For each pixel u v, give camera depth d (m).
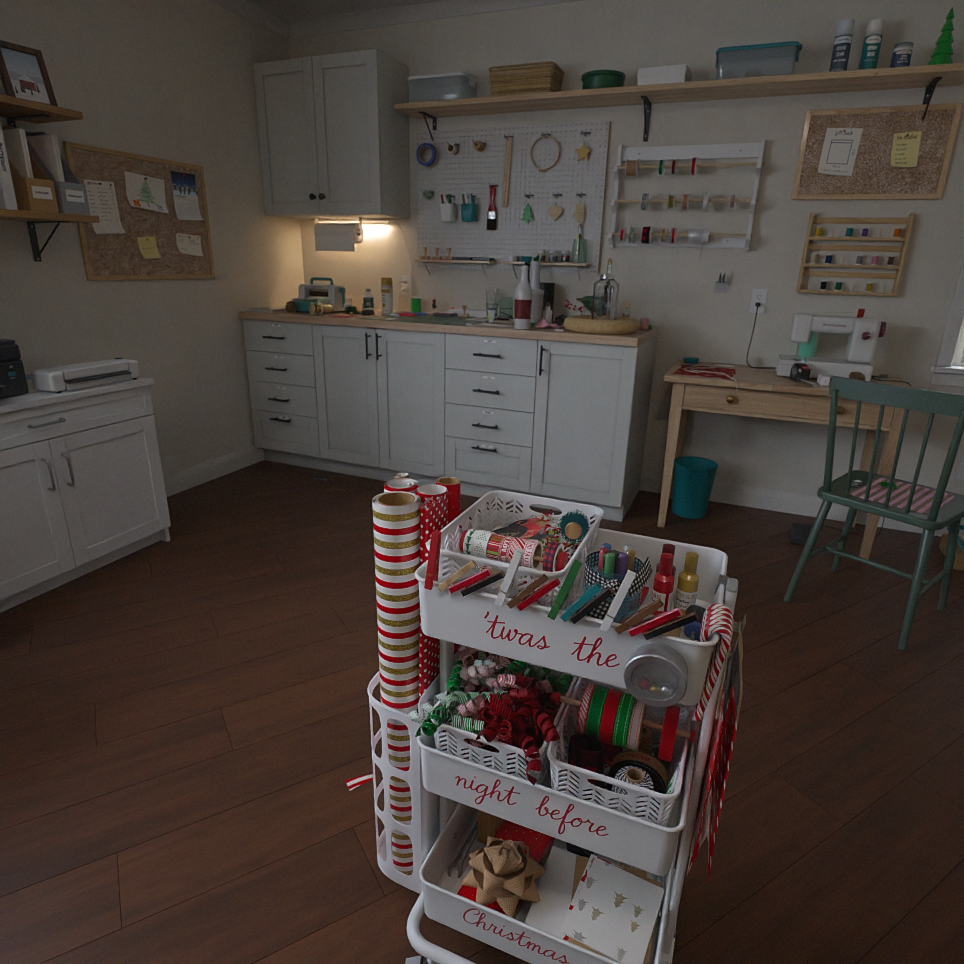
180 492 3.302
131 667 1.892
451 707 0.996
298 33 3.492
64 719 1.672
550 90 2.911
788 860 1.325
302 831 1.365
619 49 2.924
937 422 2.875
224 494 3.290
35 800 1.420
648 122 2.963
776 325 3.015
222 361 3.459
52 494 2.206
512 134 3.199
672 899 1.005
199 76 3.041
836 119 2.673
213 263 3.277
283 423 3.629
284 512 3.078
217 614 2.186
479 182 3.338
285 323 3.412
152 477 2.585
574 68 3.021
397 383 3.259
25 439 2.092
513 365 2.971
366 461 3.478
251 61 3.321
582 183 3.140
